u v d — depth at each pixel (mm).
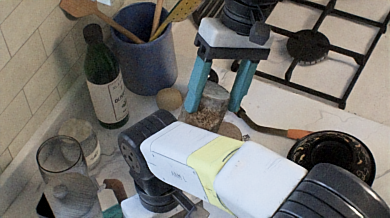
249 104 1604
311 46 1708
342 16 1776
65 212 1269
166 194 1174
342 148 1415
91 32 1423
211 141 994
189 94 1332
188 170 981
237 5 1244
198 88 1310
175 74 1638
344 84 1676
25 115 1482
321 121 1566
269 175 884
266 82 1694
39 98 1504
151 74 1585
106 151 1560
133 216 1207
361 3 1813
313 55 1694
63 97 1571
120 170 1531
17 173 1486
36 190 1518
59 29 1489
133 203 1222
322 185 833
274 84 1690
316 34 1729
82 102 1612
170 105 1579
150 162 1086
